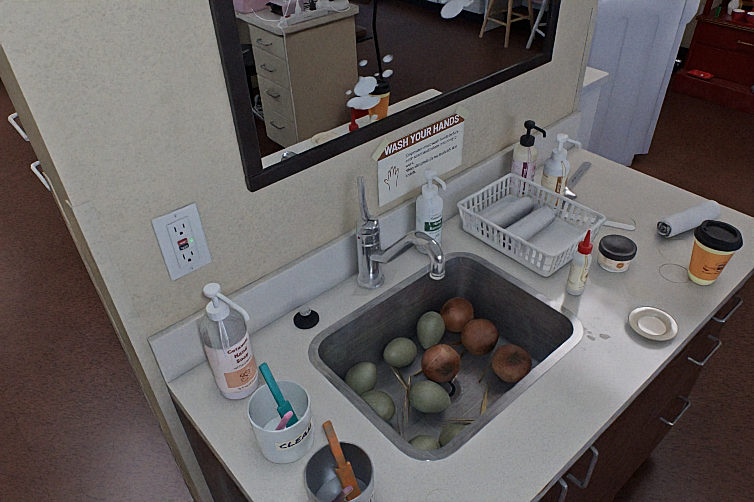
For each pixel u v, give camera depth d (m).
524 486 0.805
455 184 1.259
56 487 1.748
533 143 1.284
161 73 0.733
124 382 2.055
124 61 0.697
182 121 0.783
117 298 0.841
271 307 1.047
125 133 0.738
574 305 1.081
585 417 0.890
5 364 2.137
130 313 0.868
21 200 3.013
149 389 1.024
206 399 0.937
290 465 0.840
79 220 0.749
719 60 3.642
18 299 2.414
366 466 0.776
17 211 2.933
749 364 2.039
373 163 1.076
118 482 1.755
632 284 1.122
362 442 0.867
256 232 0.963
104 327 2.272
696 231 1.073
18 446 1.863
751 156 3.154
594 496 1.303
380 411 1.024
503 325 1.199
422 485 0.811
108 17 0.663
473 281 1.219
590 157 1.505
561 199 1.248
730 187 2.921
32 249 2.681
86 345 2.200
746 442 1.801
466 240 1.245
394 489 0.807
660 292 1.102
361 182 1.014
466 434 0.871
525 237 1.198
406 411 1.081
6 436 1.894
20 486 1.754
